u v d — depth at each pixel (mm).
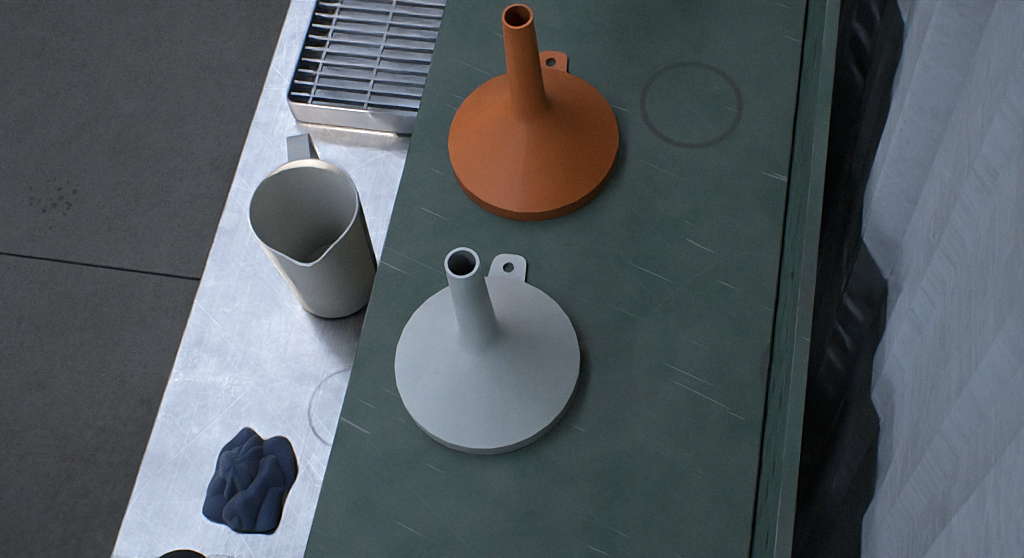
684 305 846
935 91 566
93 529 2214
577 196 874
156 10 2724
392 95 1439
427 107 932
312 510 1261
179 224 2479
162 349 2360
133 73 2653
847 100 1023
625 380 825
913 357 599
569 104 876
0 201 2535
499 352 786
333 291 1291
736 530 776
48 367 2362
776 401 717
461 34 960
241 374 1333
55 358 2369
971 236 496
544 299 837
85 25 2720
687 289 851
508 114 862
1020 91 424
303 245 1368
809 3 933
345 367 1327
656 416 812
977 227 487
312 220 1346
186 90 2623
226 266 1392
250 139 1465
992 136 453
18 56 2696
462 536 787
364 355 847
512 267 868
